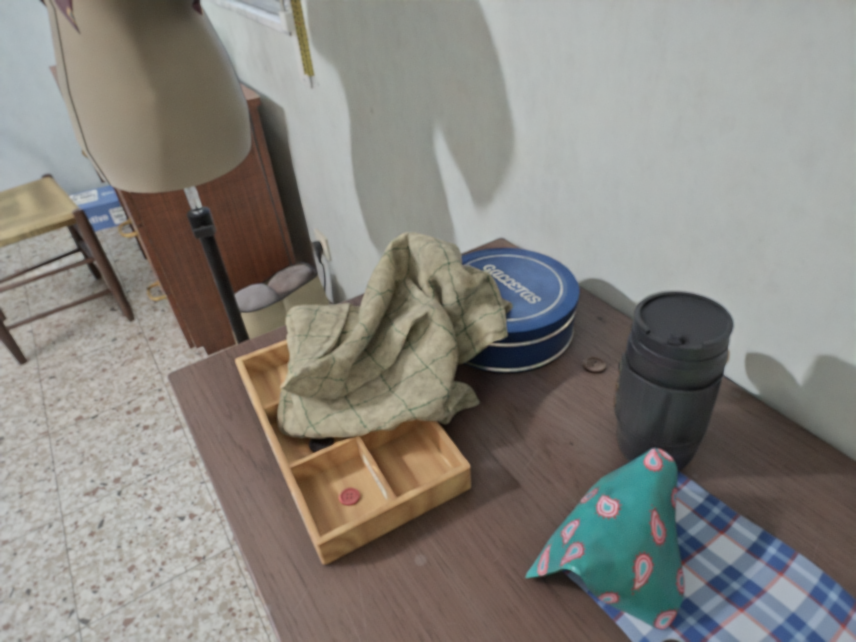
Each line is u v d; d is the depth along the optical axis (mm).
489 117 840
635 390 492
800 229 521
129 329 2031
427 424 580
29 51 2375
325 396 571
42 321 2099
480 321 619
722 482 534
